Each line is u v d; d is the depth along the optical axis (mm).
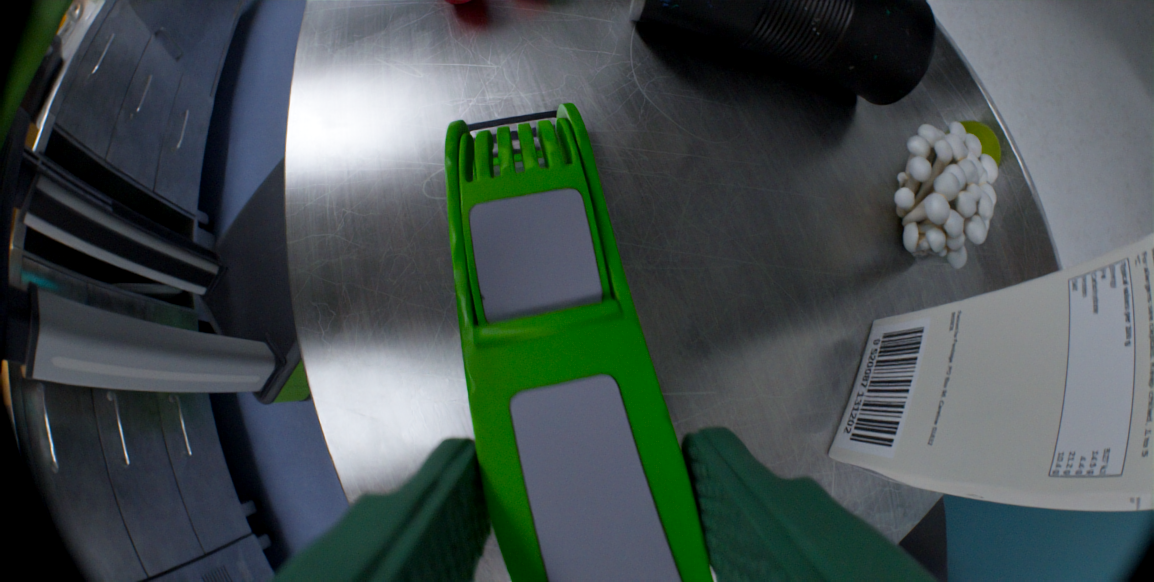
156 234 430
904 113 262
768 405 173
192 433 514
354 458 137
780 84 240
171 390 326
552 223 95
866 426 152
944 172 166
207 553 344
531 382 81
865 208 219
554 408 77
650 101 217
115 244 308
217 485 516
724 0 177
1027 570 272
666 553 57
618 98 214
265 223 735
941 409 112
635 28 236
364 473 135
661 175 202
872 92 213
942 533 639
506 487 66
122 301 392
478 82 206
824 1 165
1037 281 86
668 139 210
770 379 177
